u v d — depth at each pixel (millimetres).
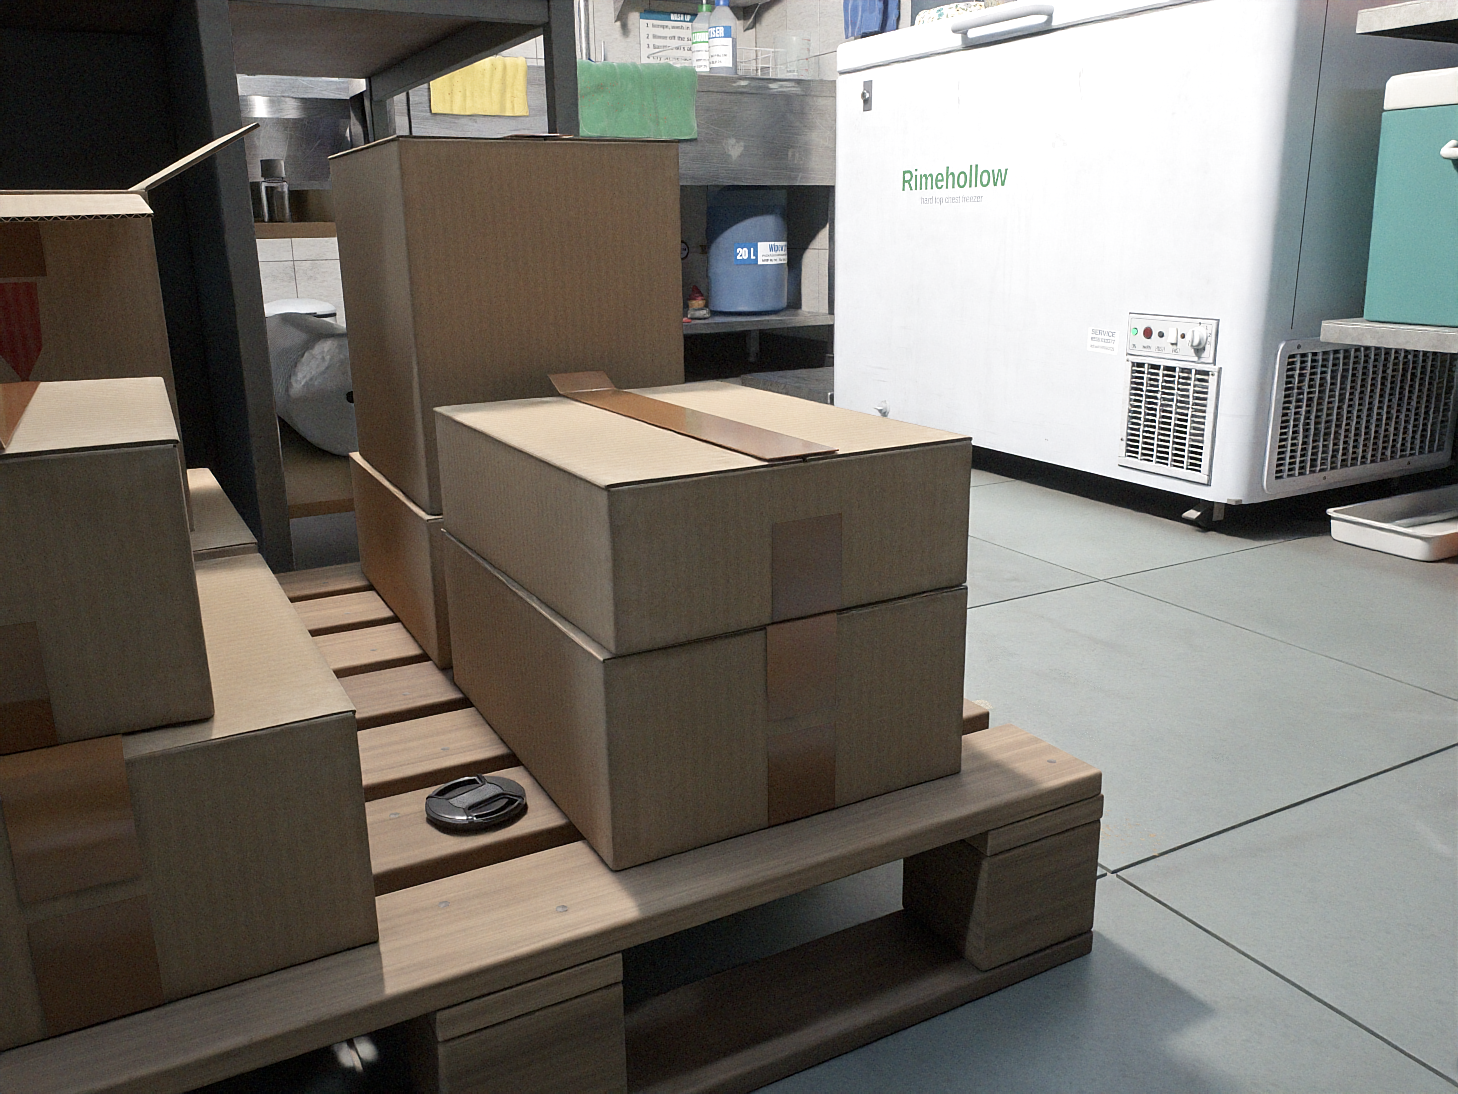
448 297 906
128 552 523
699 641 655
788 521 662
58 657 521
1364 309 1700
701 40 3486
